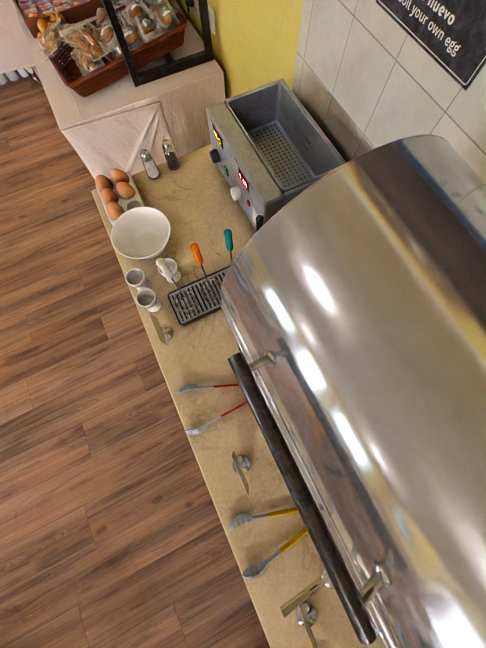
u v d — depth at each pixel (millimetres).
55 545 1302
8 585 1259
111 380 1520
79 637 1203
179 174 831
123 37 973
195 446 614
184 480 1374
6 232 1802
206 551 1288
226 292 410
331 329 278
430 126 499
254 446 612
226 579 1256
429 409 235
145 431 1442
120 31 956
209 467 601
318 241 284
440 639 245
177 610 1226
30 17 1163
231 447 612
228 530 567
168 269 539
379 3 484
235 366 320
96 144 1164
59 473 1390
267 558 552
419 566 247
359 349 263
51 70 1157
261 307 339
